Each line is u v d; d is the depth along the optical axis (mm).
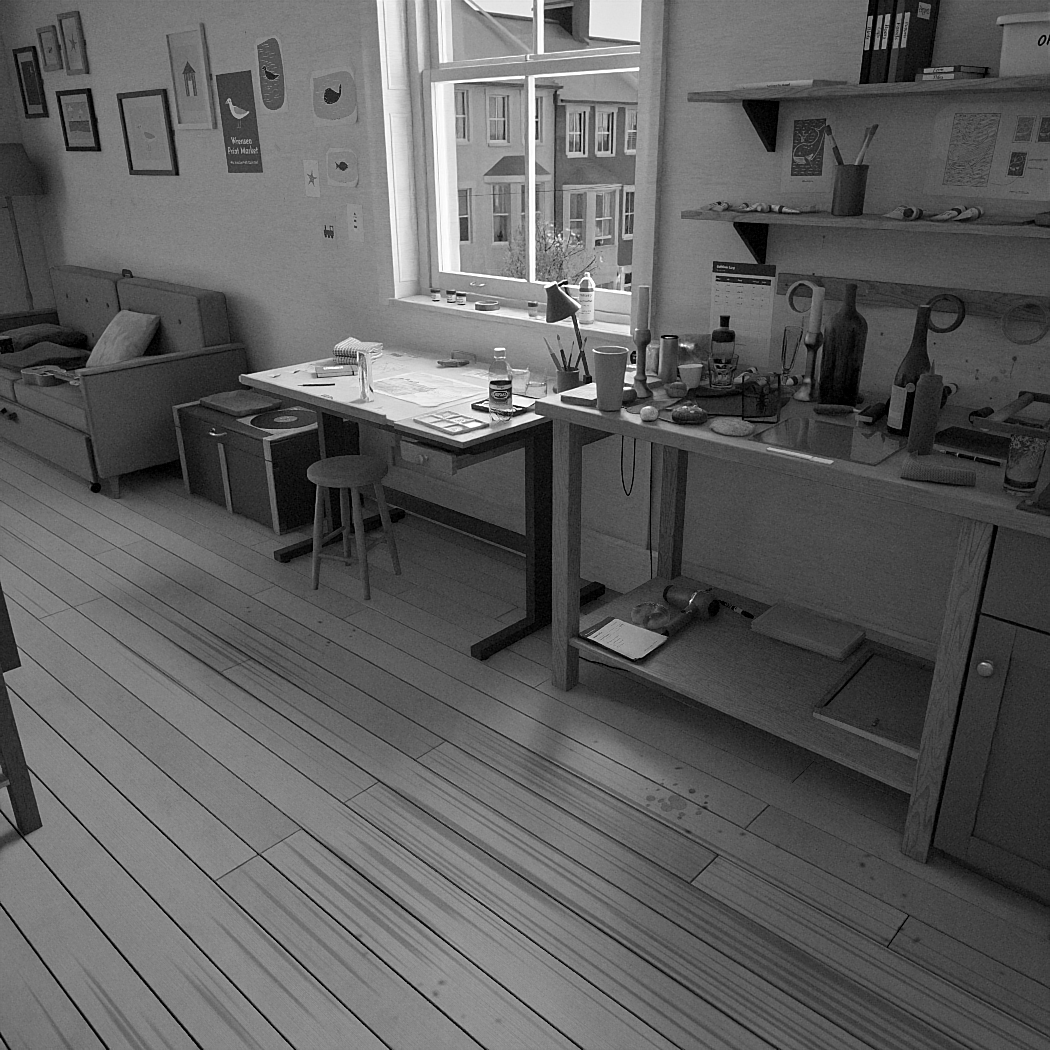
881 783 2390
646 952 1898
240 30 4018
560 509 2590
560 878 2091
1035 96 2109
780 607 2849
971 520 1822
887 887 2058
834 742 2255
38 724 2665
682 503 3020
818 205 2453
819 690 2469
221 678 2887
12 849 2192
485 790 2377
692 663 2602
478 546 3814
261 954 1902
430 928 1963
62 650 3055
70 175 5527
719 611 2888
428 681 2861
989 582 1814
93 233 5541
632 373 2680
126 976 1854
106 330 4865
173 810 2315
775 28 2461
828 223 2313
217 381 4575
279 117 4007
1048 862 1905
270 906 2021
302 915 1997
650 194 2836
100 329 5304
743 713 2372
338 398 3065
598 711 2703
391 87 3535
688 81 2673
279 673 2911
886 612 2730
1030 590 1765
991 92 2135
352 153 3749
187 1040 1720
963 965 1862
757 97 2344
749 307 2746
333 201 3922
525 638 3104
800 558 2876
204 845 2199
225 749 2548
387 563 3667
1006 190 2201
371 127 3594
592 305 3213
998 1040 1707
